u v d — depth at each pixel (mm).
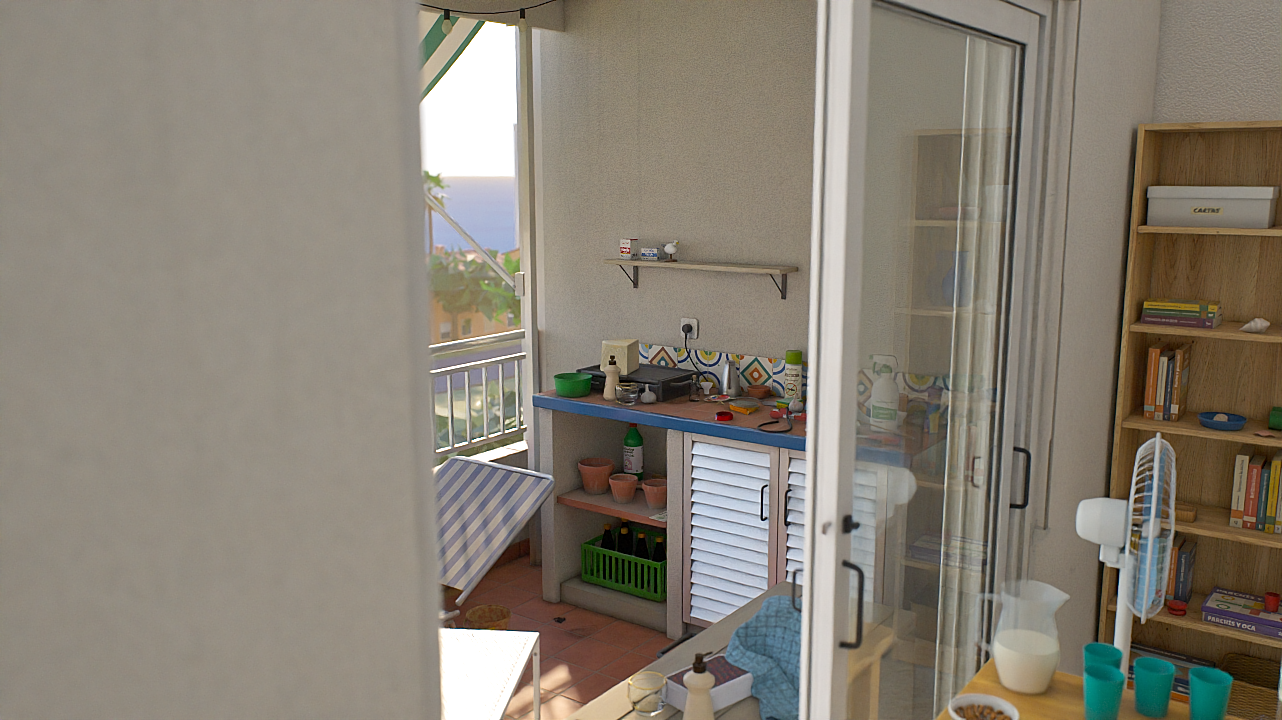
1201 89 3325
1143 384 3530
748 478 3791
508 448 4936
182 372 786
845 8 1660
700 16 4220
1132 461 3528
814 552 1887
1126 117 3124
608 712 2406
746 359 4312
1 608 700
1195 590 3527
